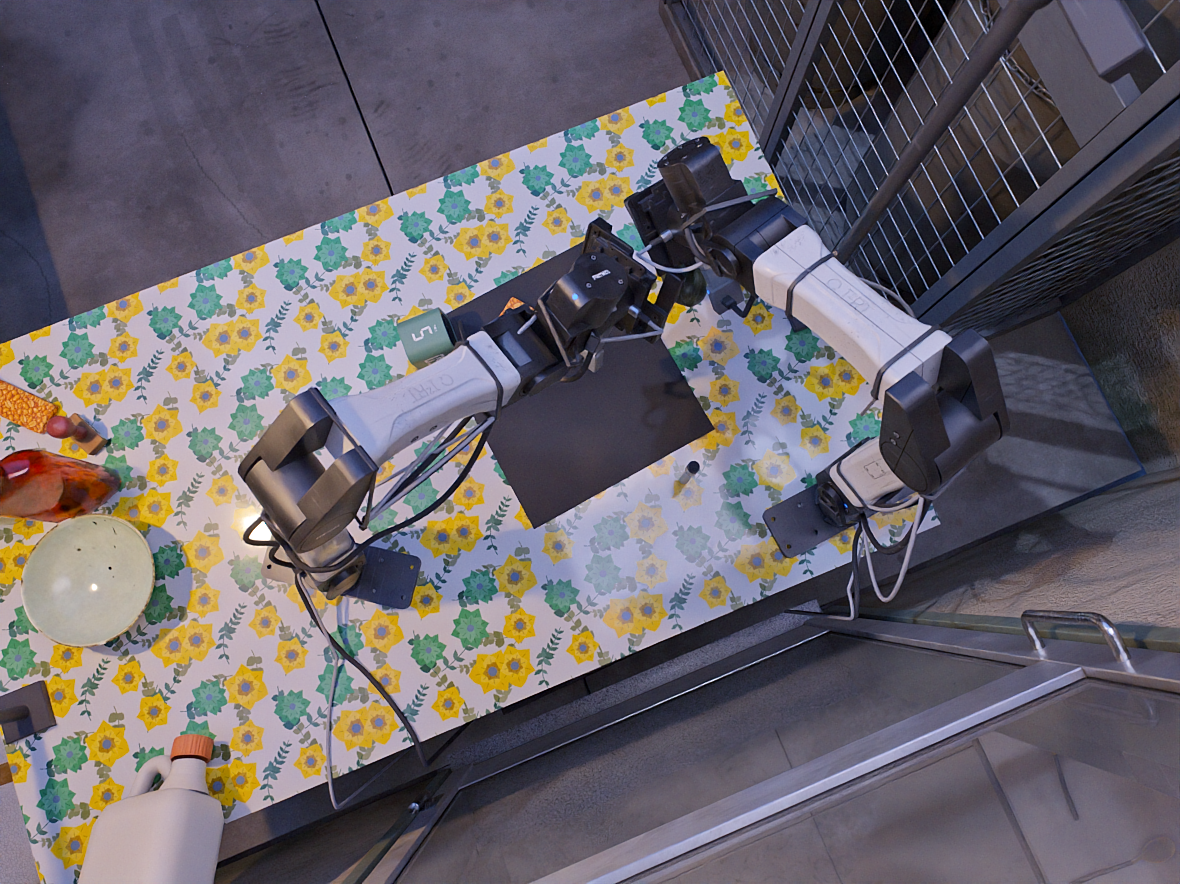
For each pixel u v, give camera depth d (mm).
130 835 937
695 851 718
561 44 2029
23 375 1149
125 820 952
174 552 1103
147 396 1141
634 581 1089
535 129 1989
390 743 1057
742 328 1149
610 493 1110
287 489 712
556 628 1080
